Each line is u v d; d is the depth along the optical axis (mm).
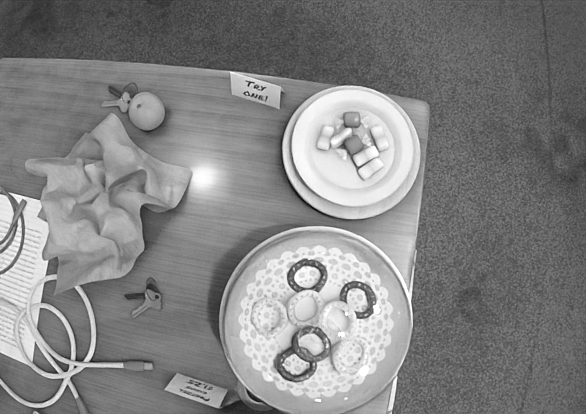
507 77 1384
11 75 607
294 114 548
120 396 518
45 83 600
